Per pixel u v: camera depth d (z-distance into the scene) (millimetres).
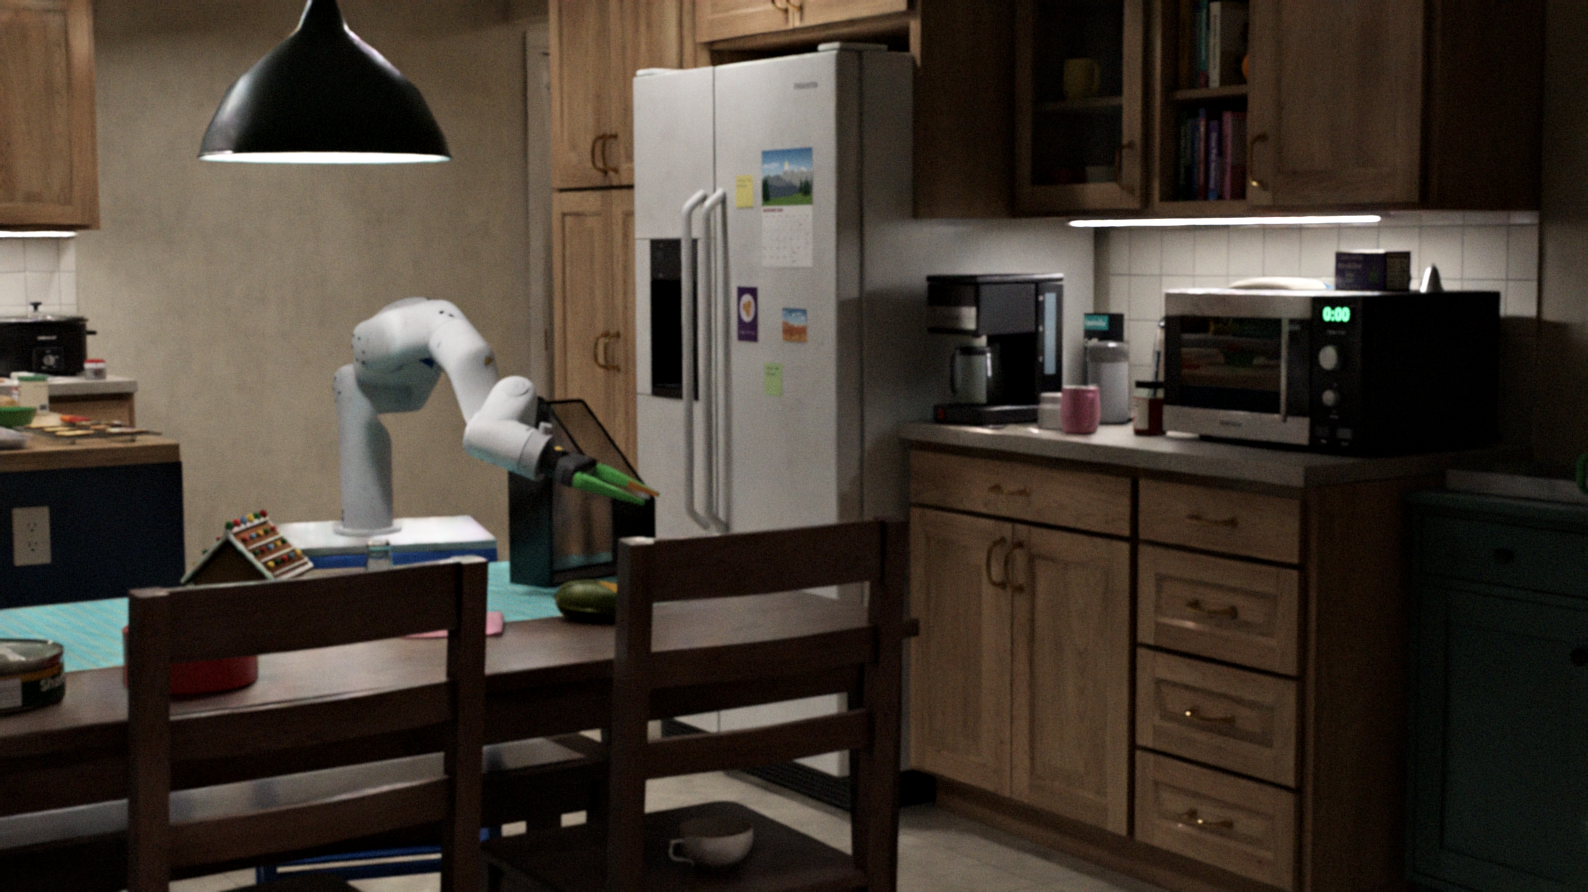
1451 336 4027
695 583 2668
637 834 2690
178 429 7189
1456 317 4031
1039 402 4724
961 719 4691
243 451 7322
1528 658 3694
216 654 2298
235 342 7276
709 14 5457
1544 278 4105
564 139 6096
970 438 4580
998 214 4916
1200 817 4083
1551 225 4085
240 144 2936
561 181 6112
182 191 7135
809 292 4804
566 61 6048
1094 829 4370
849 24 5007
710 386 5091
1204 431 4239
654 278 5375
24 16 6497
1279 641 3884
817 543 2754
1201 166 4498
